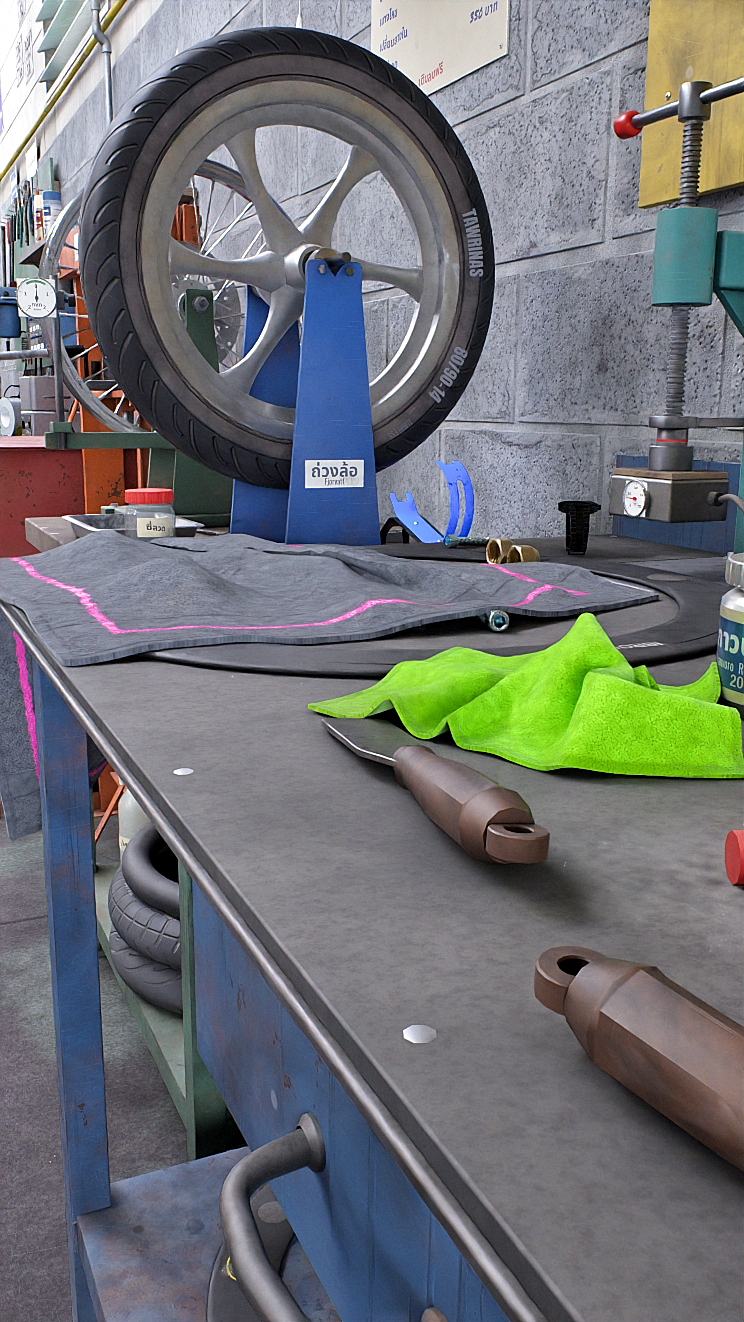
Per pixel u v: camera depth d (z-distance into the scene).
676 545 1.210
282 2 2.103
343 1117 0.380
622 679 0.459
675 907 0.332
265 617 0.752
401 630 0.714
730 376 1.125
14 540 2.592
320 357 1.204
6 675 1.065
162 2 2.831
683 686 0.575
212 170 1.769
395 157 1.284
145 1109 1.611
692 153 0.912
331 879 0.350
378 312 1.843
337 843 0.378
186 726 0.513
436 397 1.342
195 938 0.548
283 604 0.804
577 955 0.262
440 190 1.297
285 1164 0.395
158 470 1.930
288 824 0.395
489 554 1.028
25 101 4.930
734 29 1.032
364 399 1.236
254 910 0.328
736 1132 0.208
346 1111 0.376
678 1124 0.220
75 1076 1.085
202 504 1.801
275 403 1.400
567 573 0.906
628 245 1.252
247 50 1.167
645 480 0.959
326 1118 0.395
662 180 1.139
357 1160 0.371
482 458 1.578
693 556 1.118
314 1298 1.017
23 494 2.579
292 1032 0.422
